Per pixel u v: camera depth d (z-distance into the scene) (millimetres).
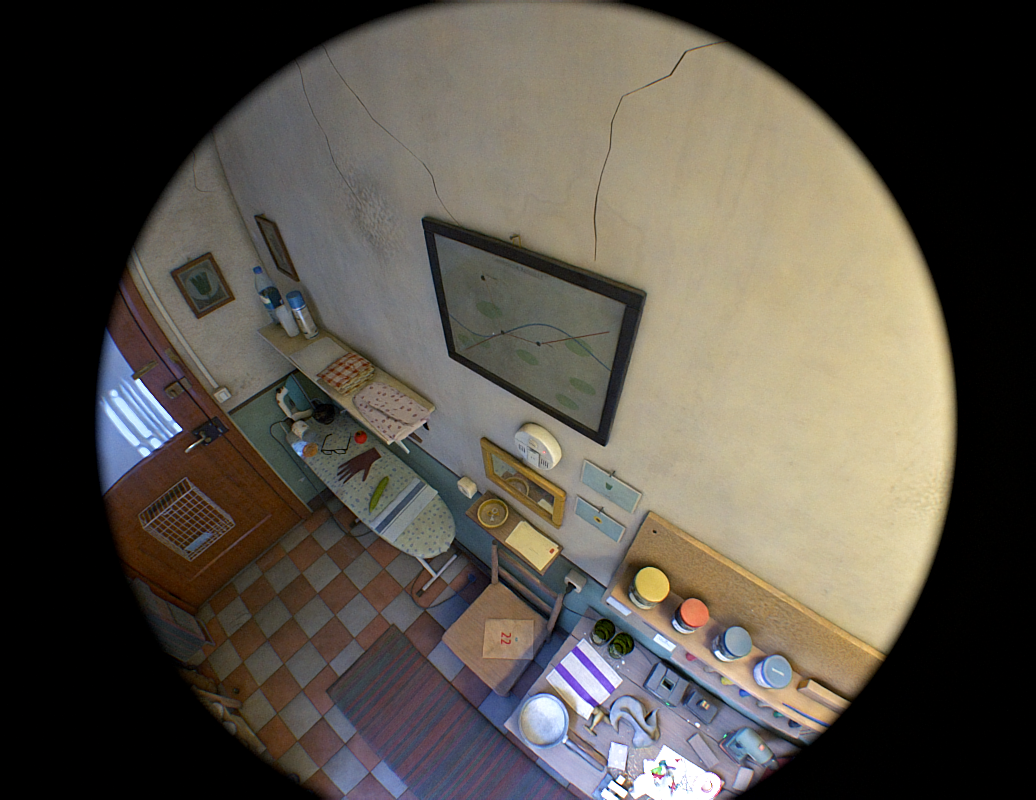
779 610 707
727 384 516
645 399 635
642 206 442
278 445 2145
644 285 508
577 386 717
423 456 1712
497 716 1832
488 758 1695
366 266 980
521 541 1287
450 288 787
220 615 2108
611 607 1300
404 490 1741
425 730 1774
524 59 407
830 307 371
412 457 1849
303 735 1716
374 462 1850
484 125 503
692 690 1262
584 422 772
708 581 812
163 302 1336
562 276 569
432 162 609
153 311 1316
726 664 825
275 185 1045
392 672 1958
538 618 1753
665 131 372
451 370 1025
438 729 1780
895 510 441
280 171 971
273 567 2340
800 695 760
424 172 635
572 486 982
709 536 742
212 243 1393
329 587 2270
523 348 752
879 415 396
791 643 744
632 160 414
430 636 2098
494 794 1583
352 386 1301
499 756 1702
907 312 317
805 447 490
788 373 448
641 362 593
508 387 862
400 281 914
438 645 2066
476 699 1885
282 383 1987
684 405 589
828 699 705
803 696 757
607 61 357
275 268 1512
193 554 1873
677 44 304
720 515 684
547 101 428
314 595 2233
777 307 411
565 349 676
